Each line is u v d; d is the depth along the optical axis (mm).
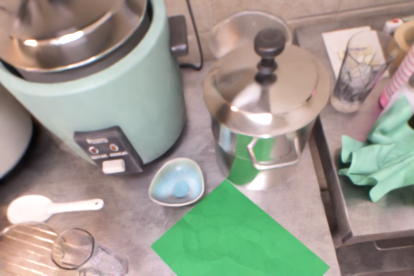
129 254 392
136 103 307
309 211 392
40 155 464
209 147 442
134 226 406
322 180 1053
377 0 449
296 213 392
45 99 274
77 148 366
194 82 491
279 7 443
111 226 409
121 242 399
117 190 429
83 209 418
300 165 418
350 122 400
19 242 412
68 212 423
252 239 384
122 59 270
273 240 381
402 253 982
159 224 404
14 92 283
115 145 333
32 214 423
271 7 442
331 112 408
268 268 369
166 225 402
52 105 281
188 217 403
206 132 452
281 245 378
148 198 420
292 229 385
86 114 294
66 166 452
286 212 394
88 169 447
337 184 374
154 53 286
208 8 433
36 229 418
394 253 985
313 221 386
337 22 469
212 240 388
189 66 500
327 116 407
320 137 415
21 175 453
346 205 358
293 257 371
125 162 370
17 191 443
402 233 357
